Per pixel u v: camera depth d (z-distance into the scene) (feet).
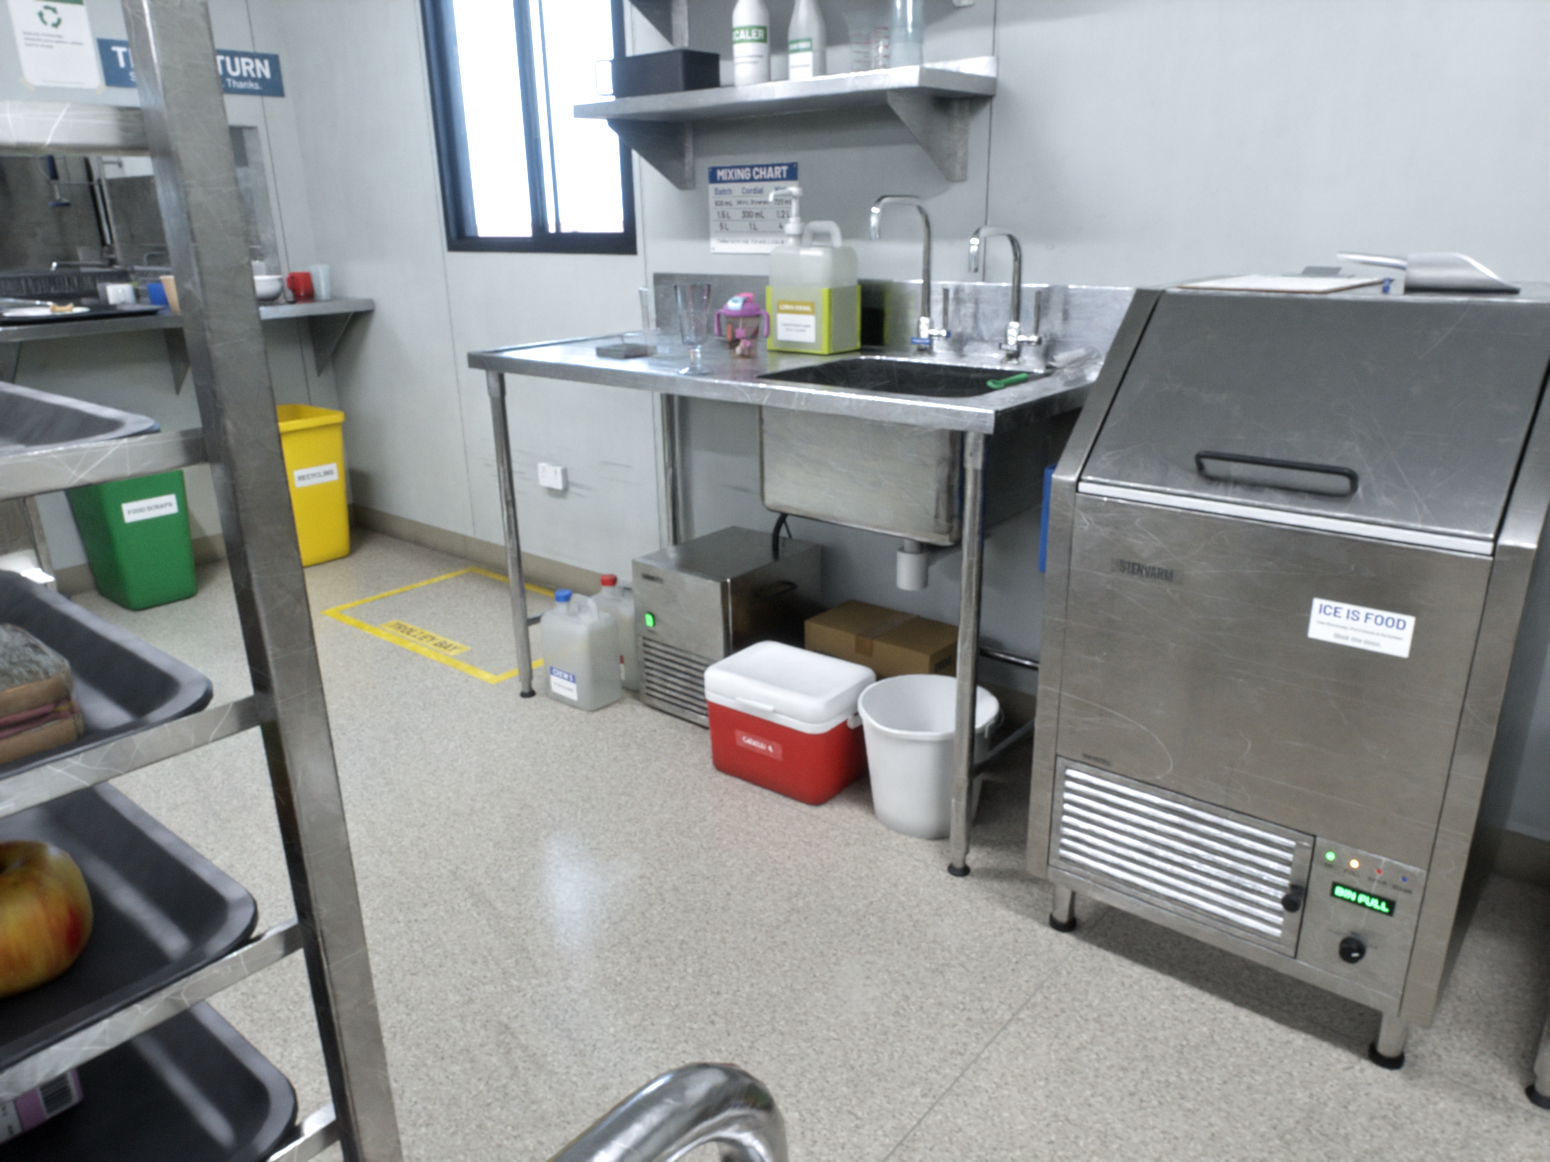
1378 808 4.867
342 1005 1.878
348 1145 1.995
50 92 11.238
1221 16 6.498
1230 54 6.521
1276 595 4.906
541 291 11.106
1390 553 4.560
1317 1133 4.937
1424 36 5.898
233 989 5.988
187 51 1.404
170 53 1.390
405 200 12.177
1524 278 5.898
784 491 7.295
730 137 9.061
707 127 9.187
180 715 1.686
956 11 7.534
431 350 12.621
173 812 7.784
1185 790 5.447
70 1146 2.046
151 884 2.076
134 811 2.240
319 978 1.865
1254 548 4.914
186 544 11.958
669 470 10.307
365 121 12.265
